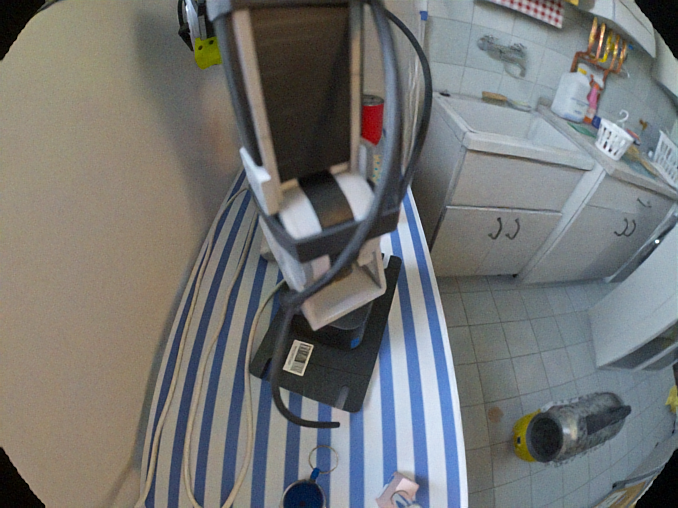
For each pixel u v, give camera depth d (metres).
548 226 0.941
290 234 0.149
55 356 0.145
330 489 0.184
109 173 0.230
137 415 0.246
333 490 0.183
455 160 0.787
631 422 0.648
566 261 1.044
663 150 0.648
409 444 0.210
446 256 1.123
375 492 0.180
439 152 0.928
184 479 0.173
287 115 0.122
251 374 0.260
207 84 0.428
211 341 0.277
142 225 0.300
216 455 0.200
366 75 0.949
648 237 0.853
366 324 0.279
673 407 0.484
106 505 0.124
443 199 0.923
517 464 0.725
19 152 0.101
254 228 0.405
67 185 0.170
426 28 0.759
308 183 0.164
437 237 1.023
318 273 0.176
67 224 0.175
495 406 0.911
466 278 1.361
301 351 0.268
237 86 0.100
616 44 0.461
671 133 0.703
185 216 0.411
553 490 0.589
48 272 0.150
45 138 0.129
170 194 0.363
